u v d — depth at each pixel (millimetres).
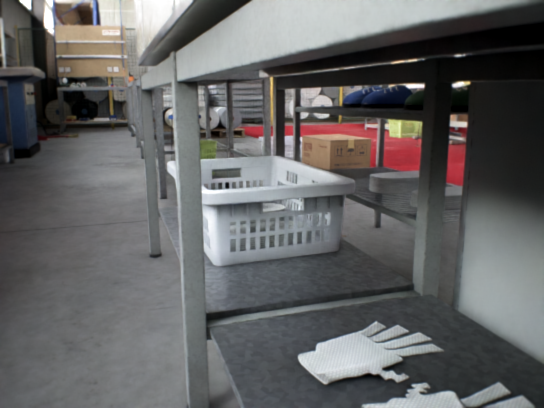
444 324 889
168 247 2013
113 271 1742
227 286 1073
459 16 152
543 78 717
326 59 1379
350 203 2809
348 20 222
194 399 938
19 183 3540
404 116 1283
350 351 787
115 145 6238
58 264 1816
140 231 2255
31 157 5081
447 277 1663
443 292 1537
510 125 949
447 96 977
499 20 154
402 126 7028
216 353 1183
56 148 5943
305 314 934
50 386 1038
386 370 742
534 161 898
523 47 723
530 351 932
